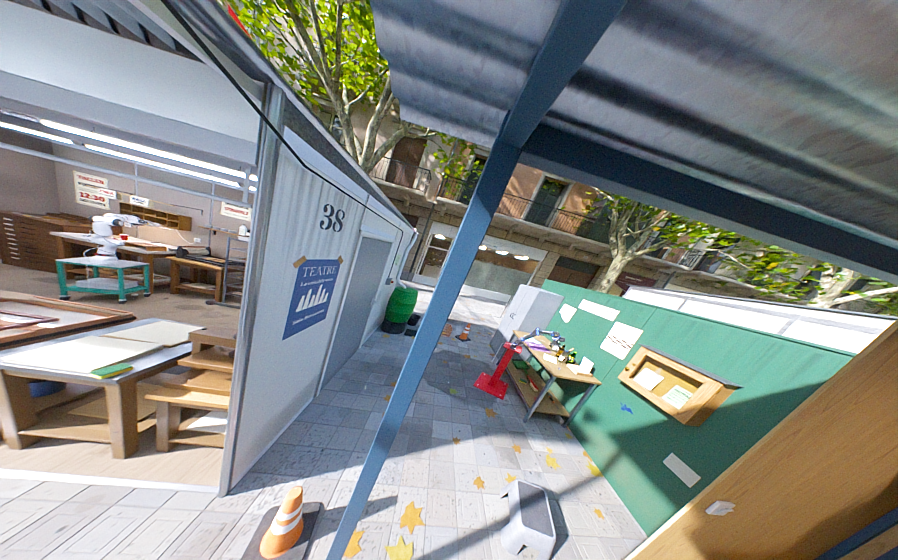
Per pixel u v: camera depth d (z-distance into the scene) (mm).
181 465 1212
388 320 3587
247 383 954
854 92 199
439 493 1390
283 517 927
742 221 400
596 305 2567
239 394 932
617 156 351
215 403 1135
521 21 210
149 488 1092
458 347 3747
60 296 2370
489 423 2116
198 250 3176
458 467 1594
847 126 239
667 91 240
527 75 252
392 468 1473
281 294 945
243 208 3267
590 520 1451
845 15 159
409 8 223
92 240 2375
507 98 305
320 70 4727
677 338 1664
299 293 1074
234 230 3361
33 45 542
